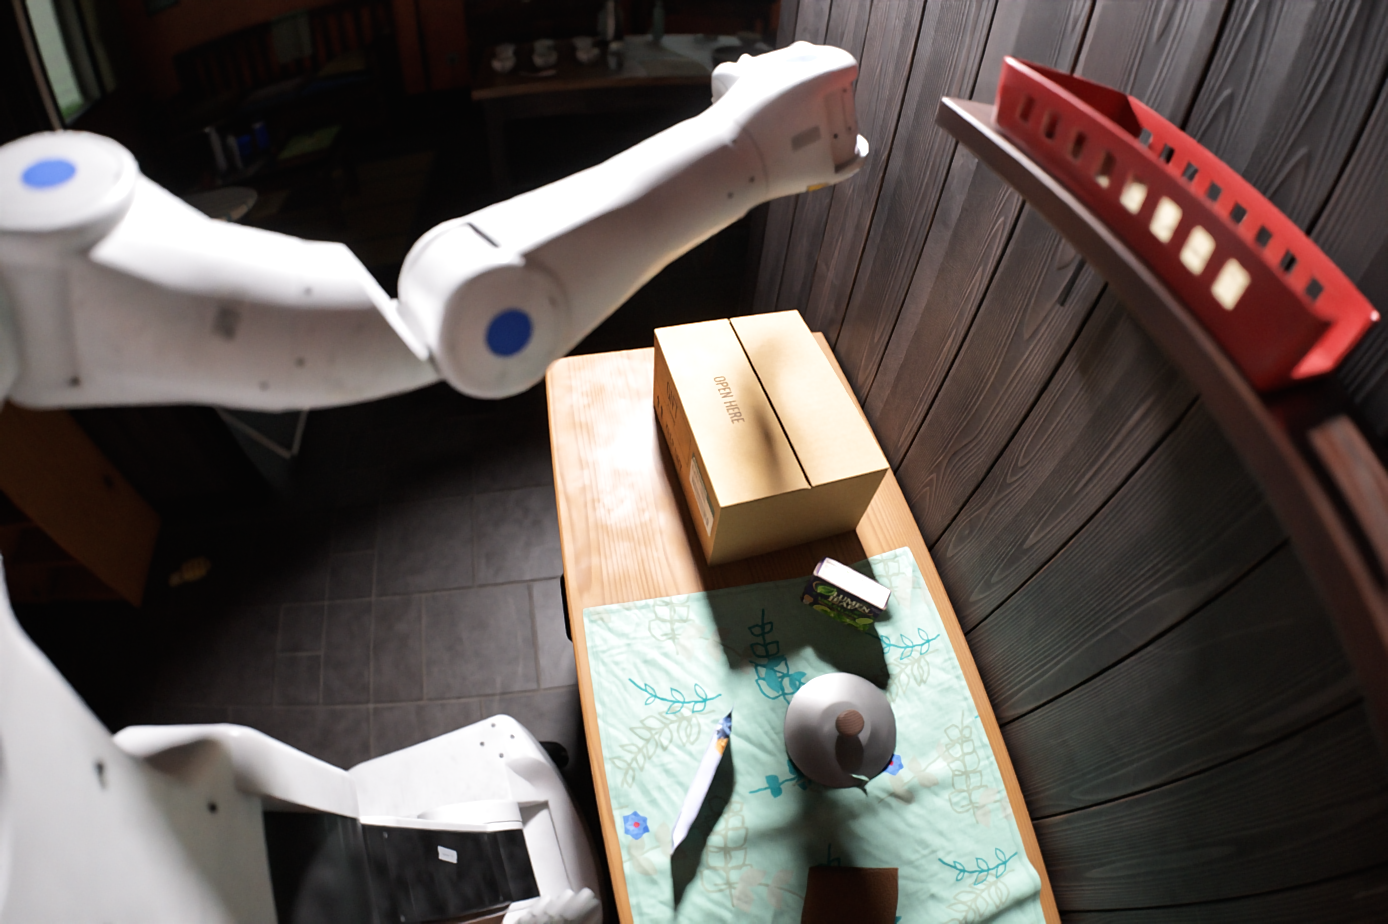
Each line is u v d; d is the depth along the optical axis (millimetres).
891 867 465
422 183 2867
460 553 1550
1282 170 207
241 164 2204
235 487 1490
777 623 650
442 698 1293
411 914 404
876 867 473
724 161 364
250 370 237
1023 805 504
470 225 350
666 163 354
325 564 1487
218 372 226
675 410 716
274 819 322
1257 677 254
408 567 1509
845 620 640
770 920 442
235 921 191
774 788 531
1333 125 159
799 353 737
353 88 2979
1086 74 348
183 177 2969
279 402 263
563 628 1439
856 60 698
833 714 568
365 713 1241
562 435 807
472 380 327
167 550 1439
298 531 1543
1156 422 359
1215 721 287
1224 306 183
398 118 3560
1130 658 387
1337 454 155
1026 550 533
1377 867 107
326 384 272
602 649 622
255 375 240
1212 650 300
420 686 1305
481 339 316
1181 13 238
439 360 310
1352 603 117
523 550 1571
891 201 701
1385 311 156
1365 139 140
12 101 501
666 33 3711
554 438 803
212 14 2592
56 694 130
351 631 1373
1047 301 465
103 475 1218
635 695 591
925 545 724
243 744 280
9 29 403
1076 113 242
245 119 2856
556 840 872
